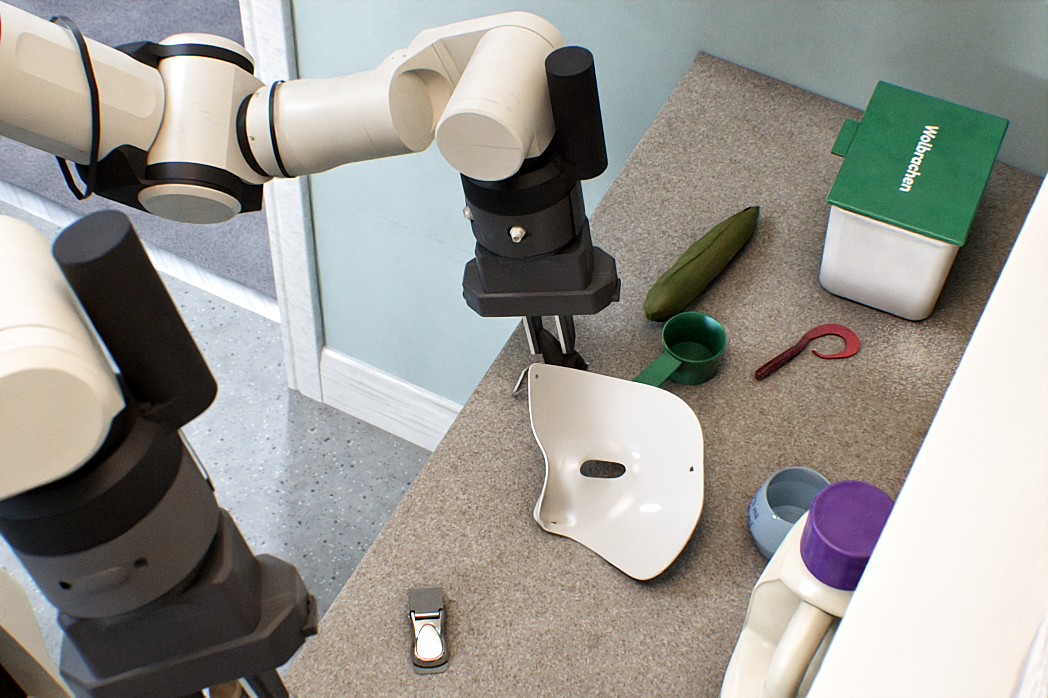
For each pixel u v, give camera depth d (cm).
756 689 119.6
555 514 141.7
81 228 73.0
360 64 201.8
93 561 75.7
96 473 74.1
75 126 128.6
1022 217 163.0
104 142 130.8
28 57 124.7
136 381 75.5
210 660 82.9
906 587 75.8
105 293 72.2
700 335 152.0
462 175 130.3
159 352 74.6
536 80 124.8
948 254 146.9
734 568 139.7
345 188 220.5
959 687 73.0
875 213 146.1
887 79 166.8
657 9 174.2
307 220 228.0
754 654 120.4
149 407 75.9
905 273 150.3
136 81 131.7
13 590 145.6
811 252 159.8
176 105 133.5
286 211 227.2
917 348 153.5
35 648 147.3
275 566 85.4
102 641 81.6
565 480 141.1
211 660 82.9
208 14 307.7
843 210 147.1
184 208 135.2
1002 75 160.1
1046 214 89.0
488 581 138.4
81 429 70.2
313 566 242.1
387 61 130.8
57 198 281.1
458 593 137.7
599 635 135.8
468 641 135.2
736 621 136.9
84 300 72.8
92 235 72.4
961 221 145.9
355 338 244.8
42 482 70.8
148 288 73.2
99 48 130.4
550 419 142.2
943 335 154.4
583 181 198.1
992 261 159.7
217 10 308.4
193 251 275.3
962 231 145.2
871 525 108.7
